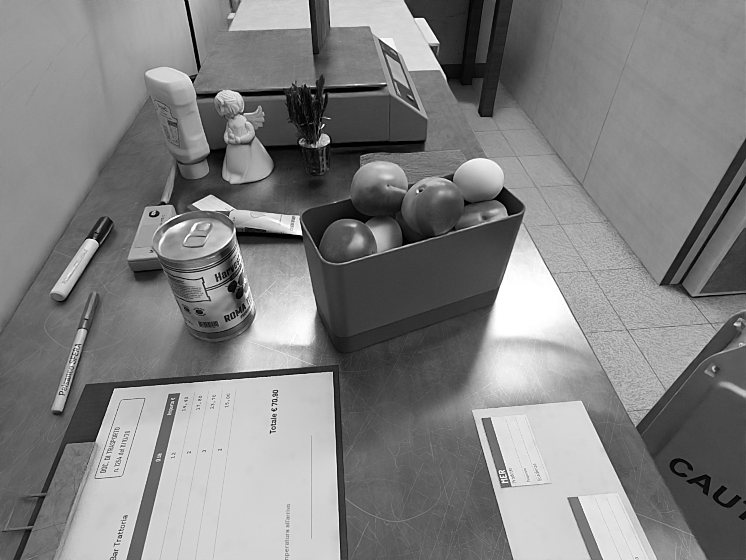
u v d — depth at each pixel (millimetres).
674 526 344
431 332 479
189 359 456
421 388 430
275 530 340
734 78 1385
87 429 400
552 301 509
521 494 360
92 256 562
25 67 558
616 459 381
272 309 503
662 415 616
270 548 331
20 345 470
